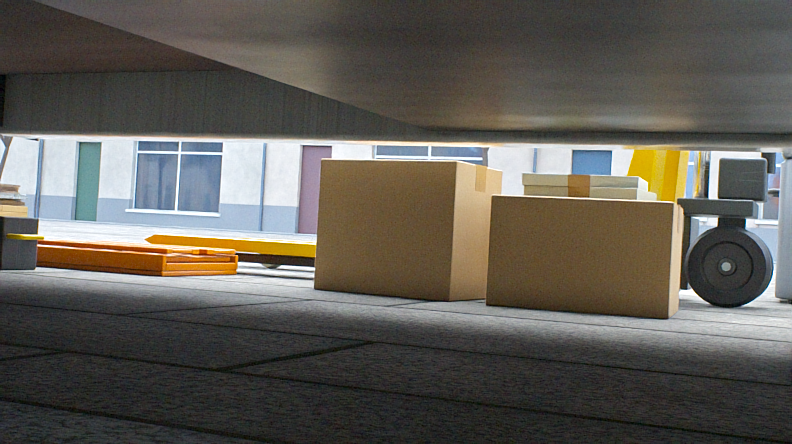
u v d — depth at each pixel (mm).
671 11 762
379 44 960
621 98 1216
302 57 1057
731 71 996
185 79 1918
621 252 1697
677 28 819
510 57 989
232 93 1873
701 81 1064
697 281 2158
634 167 2035
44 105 2058
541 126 1552
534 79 1113
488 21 833
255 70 1162
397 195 1867
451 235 1809
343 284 1915
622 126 1493
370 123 1754
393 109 1447
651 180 2028
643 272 1684
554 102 1283
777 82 1044
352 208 1914
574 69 1035
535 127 1570
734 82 1059
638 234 1689
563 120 1462
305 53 1032
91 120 2007
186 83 1917
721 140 1515
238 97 1868
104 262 2148
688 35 843
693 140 1532
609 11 773
